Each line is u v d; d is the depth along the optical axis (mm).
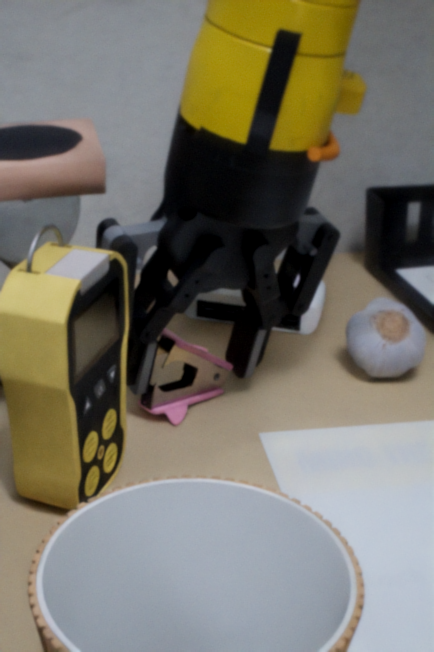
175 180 484
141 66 655
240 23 417
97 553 349
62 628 335
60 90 651
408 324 595
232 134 449
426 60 700
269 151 451
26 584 472
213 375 595
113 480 537
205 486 351
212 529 359
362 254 775
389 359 596
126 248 489
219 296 666
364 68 694
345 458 549
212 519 357
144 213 721
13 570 480
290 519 342
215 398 602
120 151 689
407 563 478
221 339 660
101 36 636
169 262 513
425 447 557
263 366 632
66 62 641
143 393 576
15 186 496
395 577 470
